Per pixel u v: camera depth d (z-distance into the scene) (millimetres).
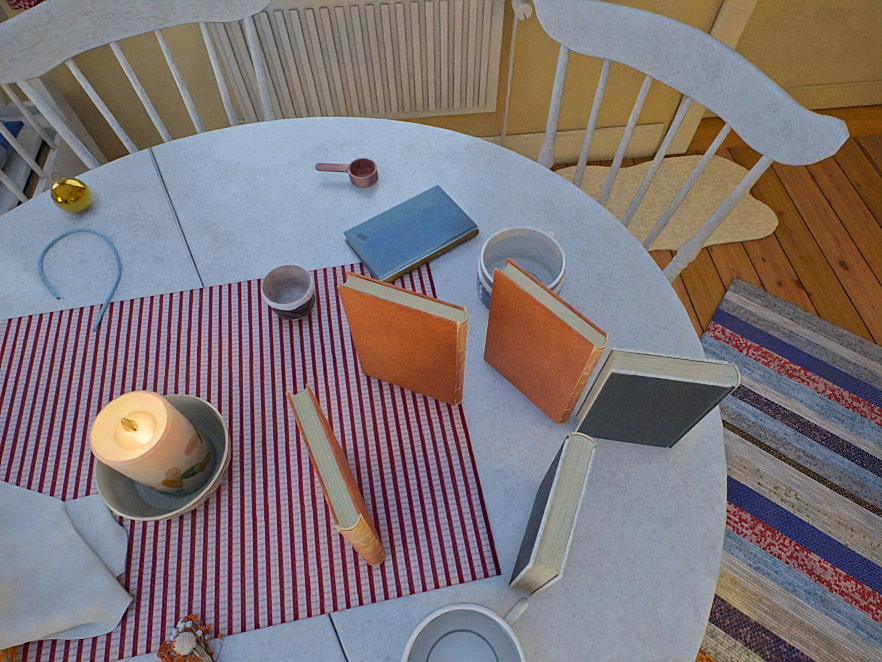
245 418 756
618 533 679
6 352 808
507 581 651
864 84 2133
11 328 829
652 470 719
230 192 975
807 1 1819
